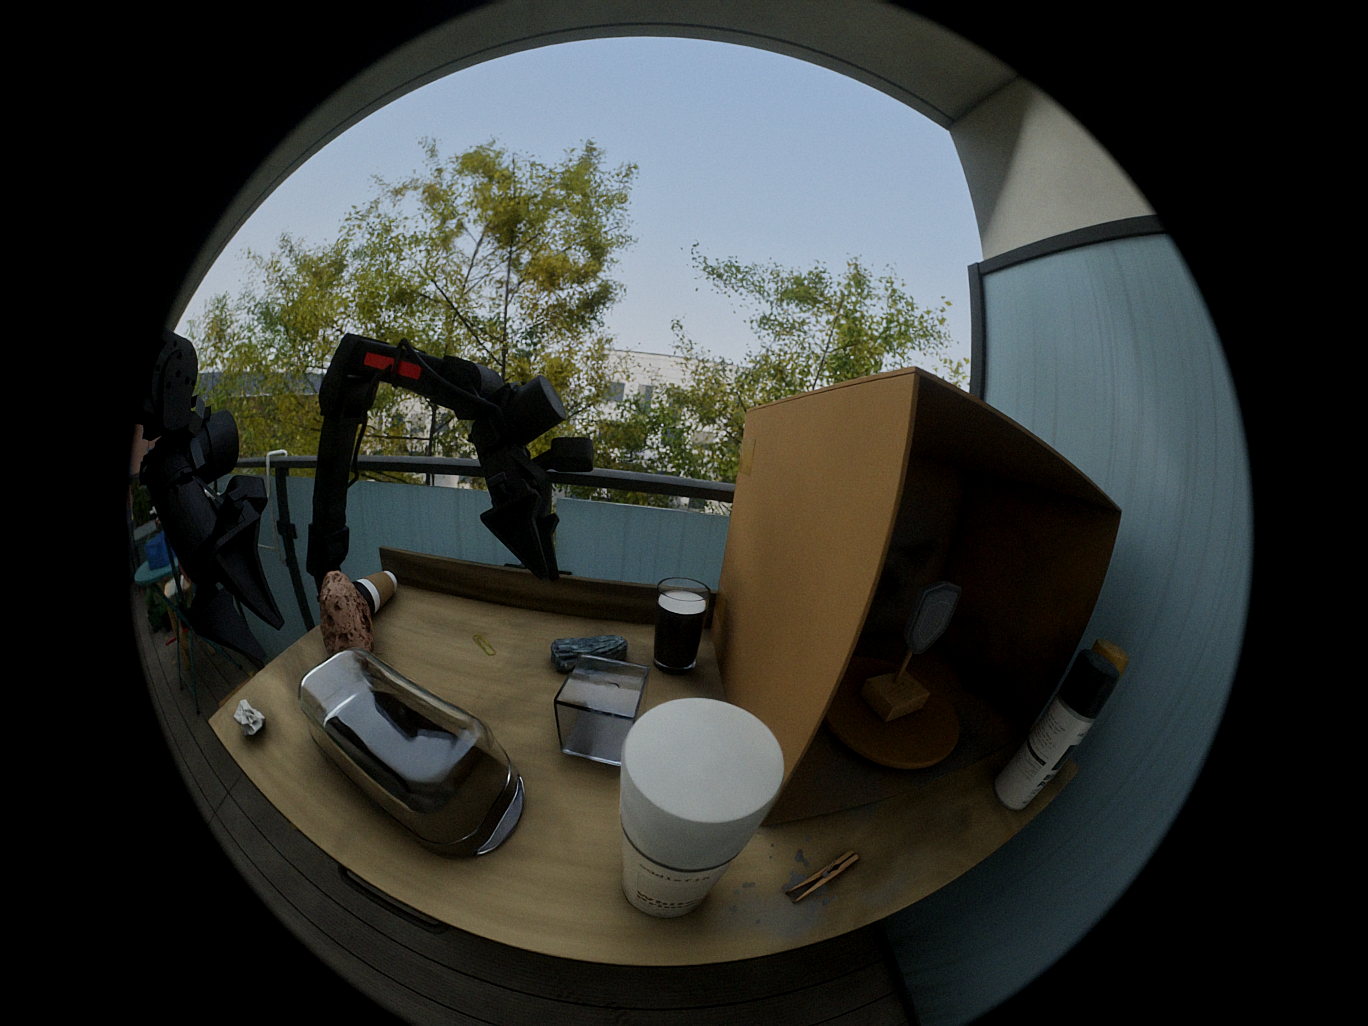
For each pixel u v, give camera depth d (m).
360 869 0.068
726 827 0.080
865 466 0.166
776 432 0.319
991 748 0.262
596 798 0.230
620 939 0.106
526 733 0.283
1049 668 0.269
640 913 0.130
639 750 0.104
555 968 0.269
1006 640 0.368
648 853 0.094
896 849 0.172
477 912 0.092
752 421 0.413
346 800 0.116
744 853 0.190
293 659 0.211
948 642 0.504
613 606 0.528
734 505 0.471
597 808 0.220
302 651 0.232
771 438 0.333
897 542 0.523
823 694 0.178
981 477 0.462
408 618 0.402
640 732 0.113
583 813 0.211
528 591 0.509
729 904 0.143
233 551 0.075
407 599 0.448
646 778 0.092
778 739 0.224
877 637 0.563
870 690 0.354
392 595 0.430
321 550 0.315
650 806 0.084
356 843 0.087
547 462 0.343
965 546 0.497
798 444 0.263
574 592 0.516
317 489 0.293
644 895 0.115
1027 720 0.278
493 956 0.238
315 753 0.133
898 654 0.505
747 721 0.125
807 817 0.222
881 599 0.554
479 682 0.333
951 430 0.215
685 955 0.098
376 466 0.458
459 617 0.447
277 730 0.115
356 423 0.313
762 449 0.362
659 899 0.111
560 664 0.378
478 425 0.316
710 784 0.093
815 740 0.321
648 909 0.125
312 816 0.075
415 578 0.486
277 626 0.105
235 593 0.070
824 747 0.310
